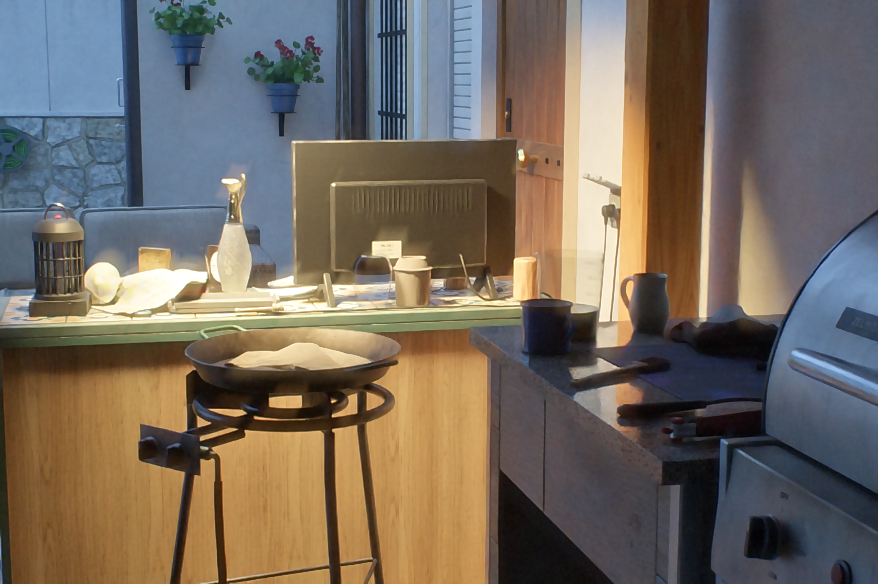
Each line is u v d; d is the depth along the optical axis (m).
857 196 2.460
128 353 2.934
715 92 3.019
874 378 1.256
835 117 2.525
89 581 2.992
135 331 2.919
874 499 1.350
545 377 2.021
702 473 1.597
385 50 6.687
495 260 3.259
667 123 2.861
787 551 1.404
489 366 2.406
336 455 3.084
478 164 3.208
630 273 2.965
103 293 3.116
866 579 1.262
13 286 5.991
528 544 2.411
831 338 1.457
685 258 2.920
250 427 2.413
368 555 3.140
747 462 1.501
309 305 3.116
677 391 1.928
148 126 6.880
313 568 2.796
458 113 5.633
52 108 11.180
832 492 1.371
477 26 4.937
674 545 1.626
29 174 11.192
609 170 3.675
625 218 2.982
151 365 2.950
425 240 3.171
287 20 6.964
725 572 1.536
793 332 1.532
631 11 2.908
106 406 2.941
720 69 2.990
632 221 2.943
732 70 2.933
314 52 6.935
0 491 2.903
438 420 3.130
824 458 1.441
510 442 2.300
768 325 2.348
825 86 2.557
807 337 1.502
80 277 2.999
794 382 1.505
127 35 6.273
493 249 3.253
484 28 4.885
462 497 3.174
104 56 11.215
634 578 1.764
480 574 3.216
